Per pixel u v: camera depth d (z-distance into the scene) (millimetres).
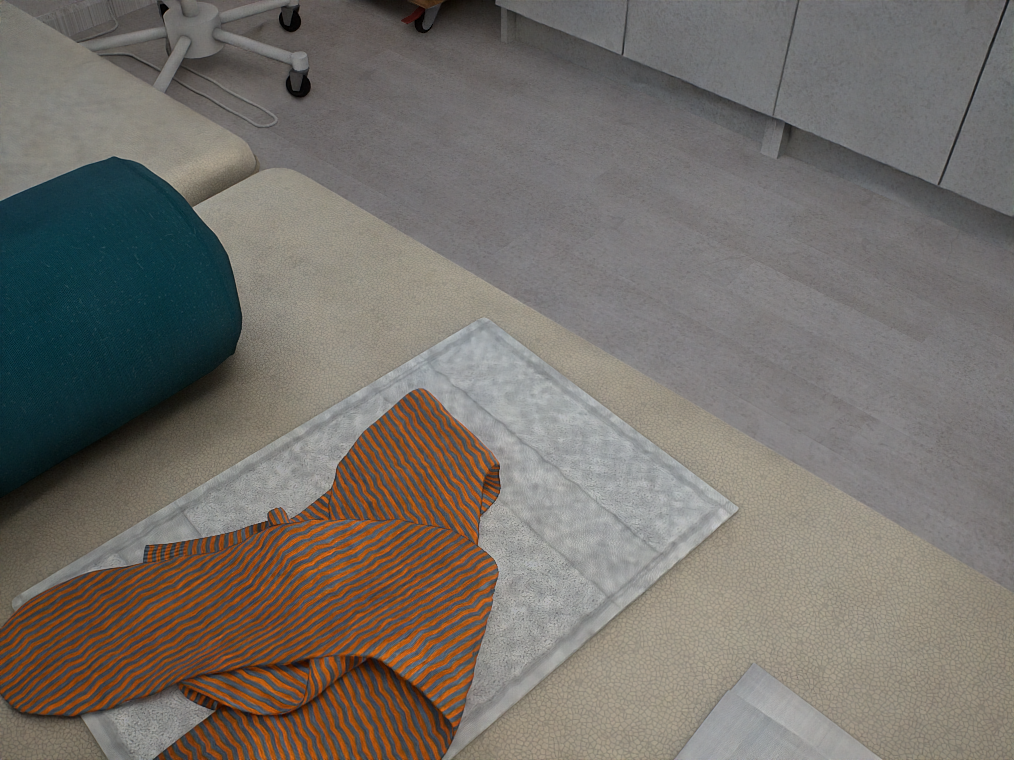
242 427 527
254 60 2084
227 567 454
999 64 1447
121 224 469
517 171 1797
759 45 1705
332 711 410
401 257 631
